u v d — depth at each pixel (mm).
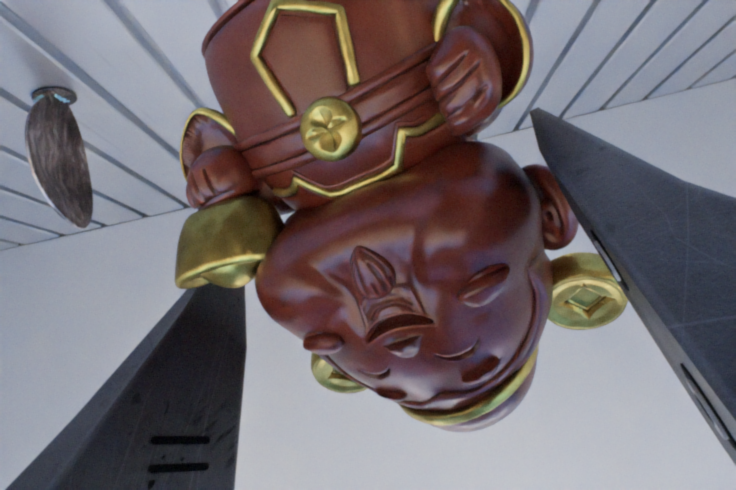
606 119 785
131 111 488
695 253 52
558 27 514
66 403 761
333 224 96
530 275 97
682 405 719
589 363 733
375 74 95
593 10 505
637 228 59
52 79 416
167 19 377
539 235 98
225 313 122
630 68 656
